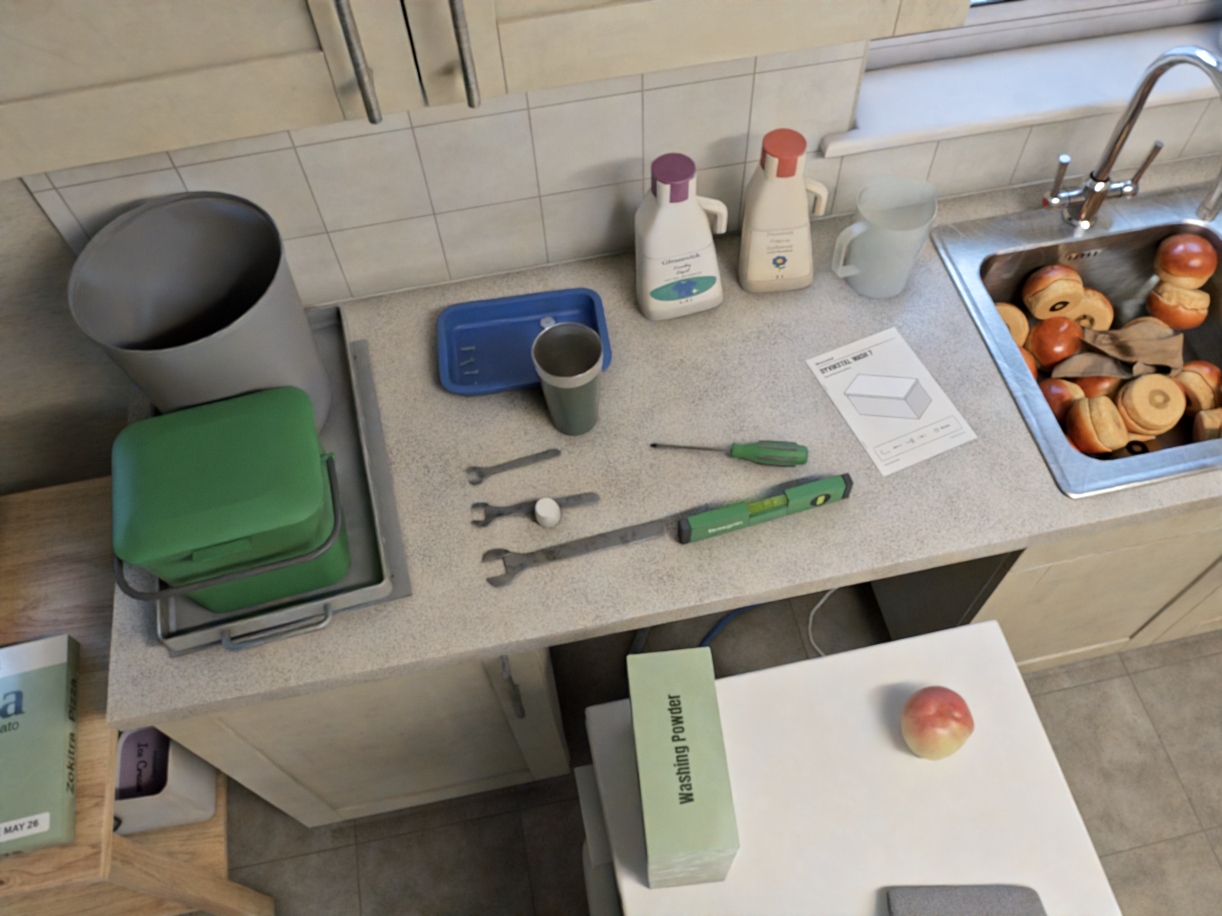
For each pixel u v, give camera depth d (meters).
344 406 1.302
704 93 1.272
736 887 1.072
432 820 1.934
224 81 0.782
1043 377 1.555
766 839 1.097
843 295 1.435
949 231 1.493
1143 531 1.359
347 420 1.290
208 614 1.149
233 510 0.989
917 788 1.120
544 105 1.237
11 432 1.566
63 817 1.187
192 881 1.514
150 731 1.702
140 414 1.360
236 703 1.158
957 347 1.379
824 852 1.088
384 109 0.836
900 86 1.425
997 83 1.423
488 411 1.345
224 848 1.681
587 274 1.471
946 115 1.389
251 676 1.153
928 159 1.456
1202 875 1.833
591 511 1.257
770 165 1.241
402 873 1.883
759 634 2.120
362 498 1.227
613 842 1.102
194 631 1.138
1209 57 1.159
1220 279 1.491
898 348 1.379
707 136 1.334
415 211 1.342
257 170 1.230
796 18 0.842
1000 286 1.534
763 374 1.364
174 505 0.993
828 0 0.833
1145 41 1.468
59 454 1.638
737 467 1.286
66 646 1.302
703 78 1.251
